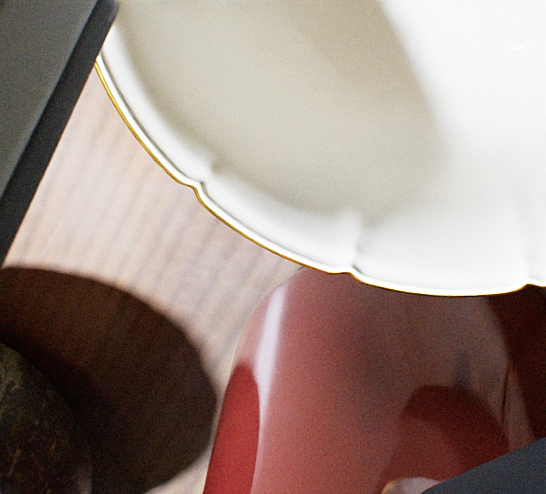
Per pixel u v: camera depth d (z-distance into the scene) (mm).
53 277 240
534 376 195
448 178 182
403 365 189
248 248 232
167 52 164
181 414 259
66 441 233
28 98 60
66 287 241
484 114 189
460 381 186
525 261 171
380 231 175
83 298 243
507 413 182
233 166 169
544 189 176
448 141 187
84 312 245
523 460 100
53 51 64
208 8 175
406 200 179
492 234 174
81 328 247
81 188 227
